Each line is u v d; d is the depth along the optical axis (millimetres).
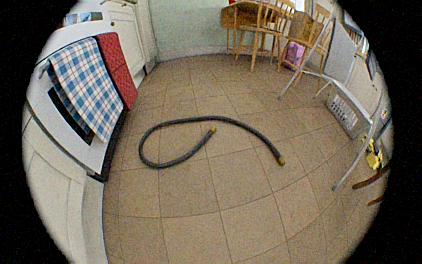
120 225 259
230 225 284
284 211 284
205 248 239
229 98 669
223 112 591
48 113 77
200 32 1141
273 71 1020
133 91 528
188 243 249
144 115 617
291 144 449
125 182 372
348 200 197
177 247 238
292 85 830
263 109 601
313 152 409
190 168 413
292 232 227
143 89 841
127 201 325
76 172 187
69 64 97
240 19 981
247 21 1002
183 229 280
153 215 303
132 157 446
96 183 311
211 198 344
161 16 831
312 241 170
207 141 484
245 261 196
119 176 387
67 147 154
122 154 456
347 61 194
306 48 517
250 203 323
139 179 384
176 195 352
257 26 616
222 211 315
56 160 110
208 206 328
